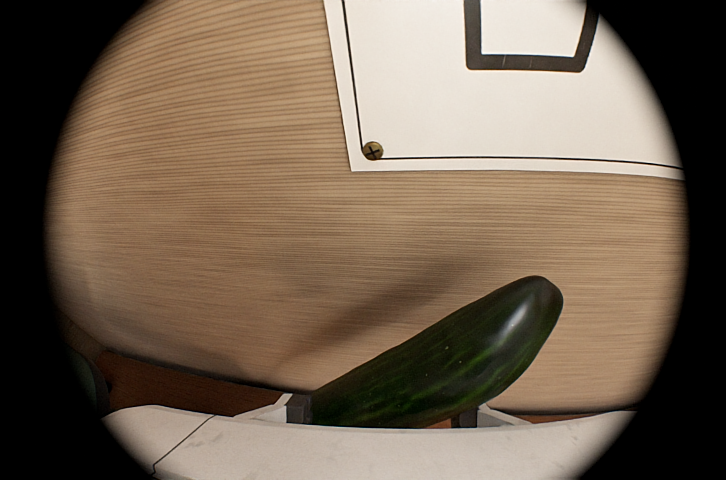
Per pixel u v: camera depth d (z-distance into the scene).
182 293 0.228
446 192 0.121
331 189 0.128
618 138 0.090
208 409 0.365
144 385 0.393
